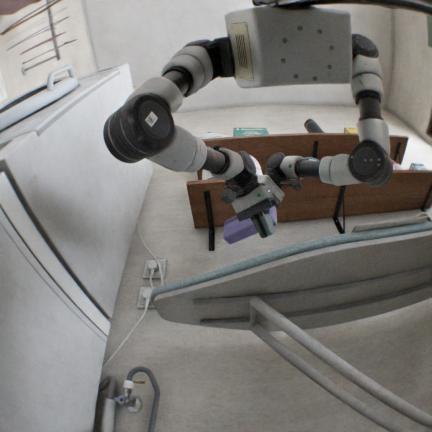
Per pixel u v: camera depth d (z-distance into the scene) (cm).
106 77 76.0
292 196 93.9
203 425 50.8
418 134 159.5
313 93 201.1
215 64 56.6
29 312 37.3
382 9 135.3
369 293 51.1
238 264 45.2
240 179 62.9
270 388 56.9
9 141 41.2
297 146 116.7
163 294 49.8
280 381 58.0
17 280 35.7
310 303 51.9
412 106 159.9
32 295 39.2
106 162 78.0
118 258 82.6
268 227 60.2
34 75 107.4
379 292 51.3
